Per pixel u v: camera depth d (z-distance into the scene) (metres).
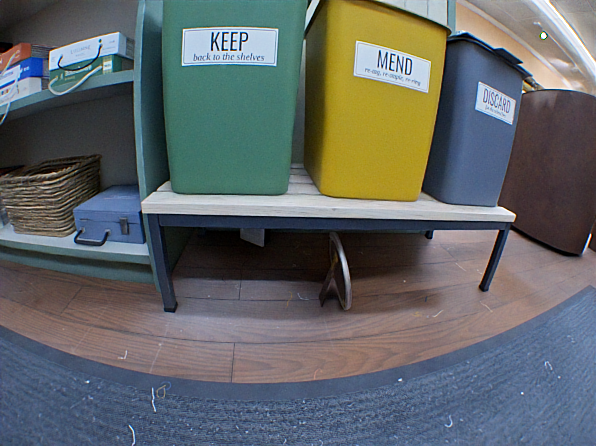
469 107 0.435
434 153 0.551
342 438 0.287
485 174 0.503
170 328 0.459
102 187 0.748
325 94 0.433
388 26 0.368
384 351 0.445
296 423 0.311
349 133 0.443
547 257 0.789
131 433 0.247
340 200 0.484
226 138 0.424
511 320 0.478
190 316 0.500
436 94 0.422
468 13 3.155
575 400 0.207
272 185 0.468
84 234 0.532
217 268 0.675
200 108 0.398
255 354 0.433
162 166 0.549
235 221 0.444
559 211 0.778
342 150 0.455
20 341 0.293
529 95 0.851
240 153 0.438
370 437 0.285
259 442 0.279
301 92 0.739
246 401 0.339
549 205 0.825
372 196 0.496
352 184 0.482
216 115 0.406
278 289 0.616
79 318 0.416
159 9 0.401
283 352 0.442
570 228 0.741
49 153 0.666
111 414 0.261
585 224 0.687
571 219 0.730
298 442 0.283
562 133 0.697
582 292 0.511
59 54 0.348
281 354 0.438
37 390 0.231
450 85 0.457
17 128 0.597
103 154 0.709
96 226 0.527
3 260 0.493
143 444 0.238
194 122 0.405
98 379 0.306
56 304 0.427
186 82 0.377
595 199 0.630
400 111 0.432
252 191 0.468
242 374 0.390
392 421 0.305
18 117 0.566
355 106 0.424
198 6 0.328
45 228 0.502
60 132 0.650
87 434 0.216
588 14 1.180
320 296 0.586
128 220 0.529
